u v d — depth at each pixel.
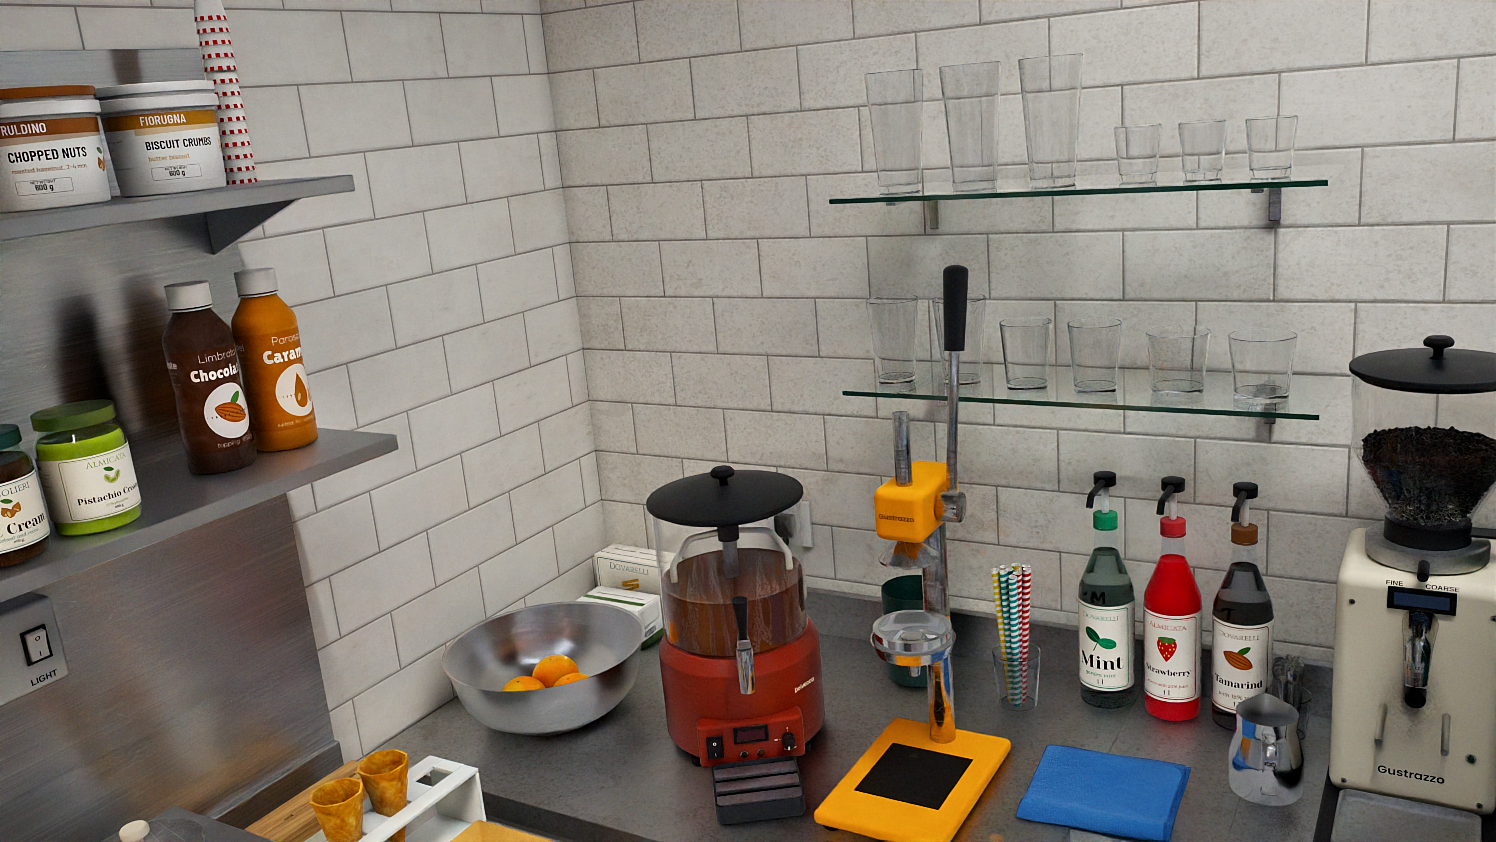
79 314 1.432
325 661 1.788
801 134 1.923
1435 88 1.478
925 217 1.855
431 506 1.955
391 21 1.826
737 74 1.952
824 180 1.924
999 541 1.938
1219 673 1.702
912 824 1.520
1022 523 1.910
